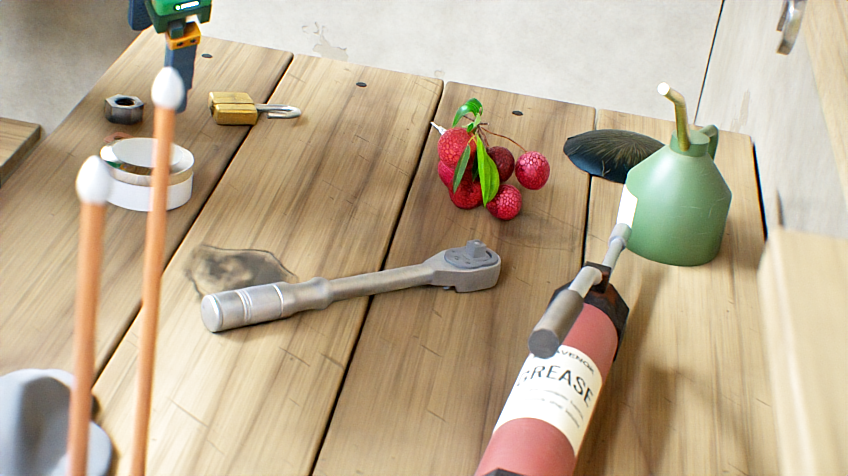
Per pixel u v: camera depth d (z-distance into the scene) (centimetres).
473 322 125.7
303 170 146.1
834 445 46.4
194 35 112.3
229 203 138.0
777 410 51.3
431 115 162.3
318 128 155.0
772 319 55.3
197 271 126.7
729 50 208.8
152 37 170.1
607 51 233.0
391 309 125.6
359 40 237.2
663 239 138.4
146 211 134.5
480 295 129.7
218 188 140.3
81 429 58.9
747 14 196.4
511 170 142.5
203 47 169.6
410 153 152.9
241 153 147.4
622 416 116.5
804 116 141.6
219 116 151.8
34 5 241.4
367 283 124.8
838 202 119.8
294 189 142.3
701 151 138.1
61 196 134.8
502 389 117.5
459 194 141.8
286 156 148.3
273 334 119.8
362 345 120.2
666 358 124.9
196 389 111.8
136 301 121.3
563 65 234.8
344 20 236.2
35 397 101.3
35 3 241.3
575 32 232.5
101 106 152.3
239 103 153.6
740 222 149.5
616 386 120.1
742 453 114.4
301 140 152.0
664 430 115.7
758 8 186.7
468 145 140.1
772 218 148.7
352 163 149.0
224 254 129.8
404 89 167.2
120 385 110.9
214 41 171.6
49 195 134.6
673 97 128.4
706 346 127.5
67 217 131.6
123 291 122.3
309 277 128.4
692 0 228.1
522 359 121.7
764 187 156.8
